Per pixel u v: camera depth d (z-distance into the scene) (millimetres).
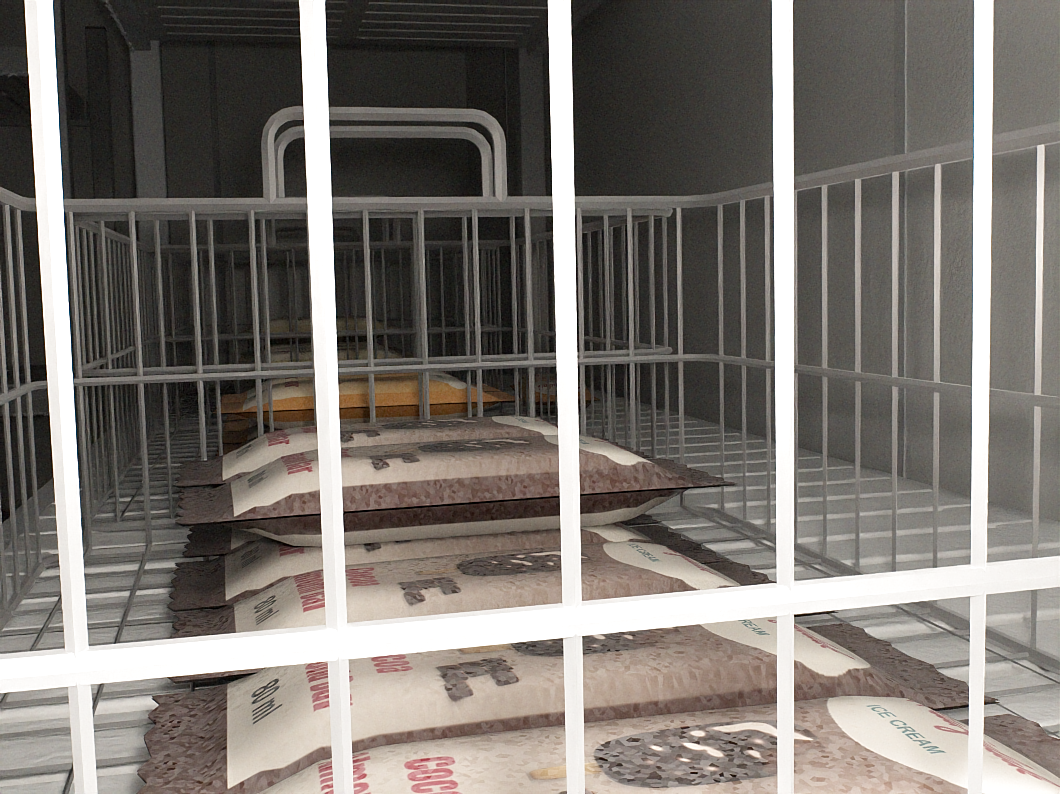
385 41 1399
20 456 434
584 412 531
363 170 2100
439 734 221
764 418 910
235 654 110
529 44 1437
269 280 2079
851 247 764
